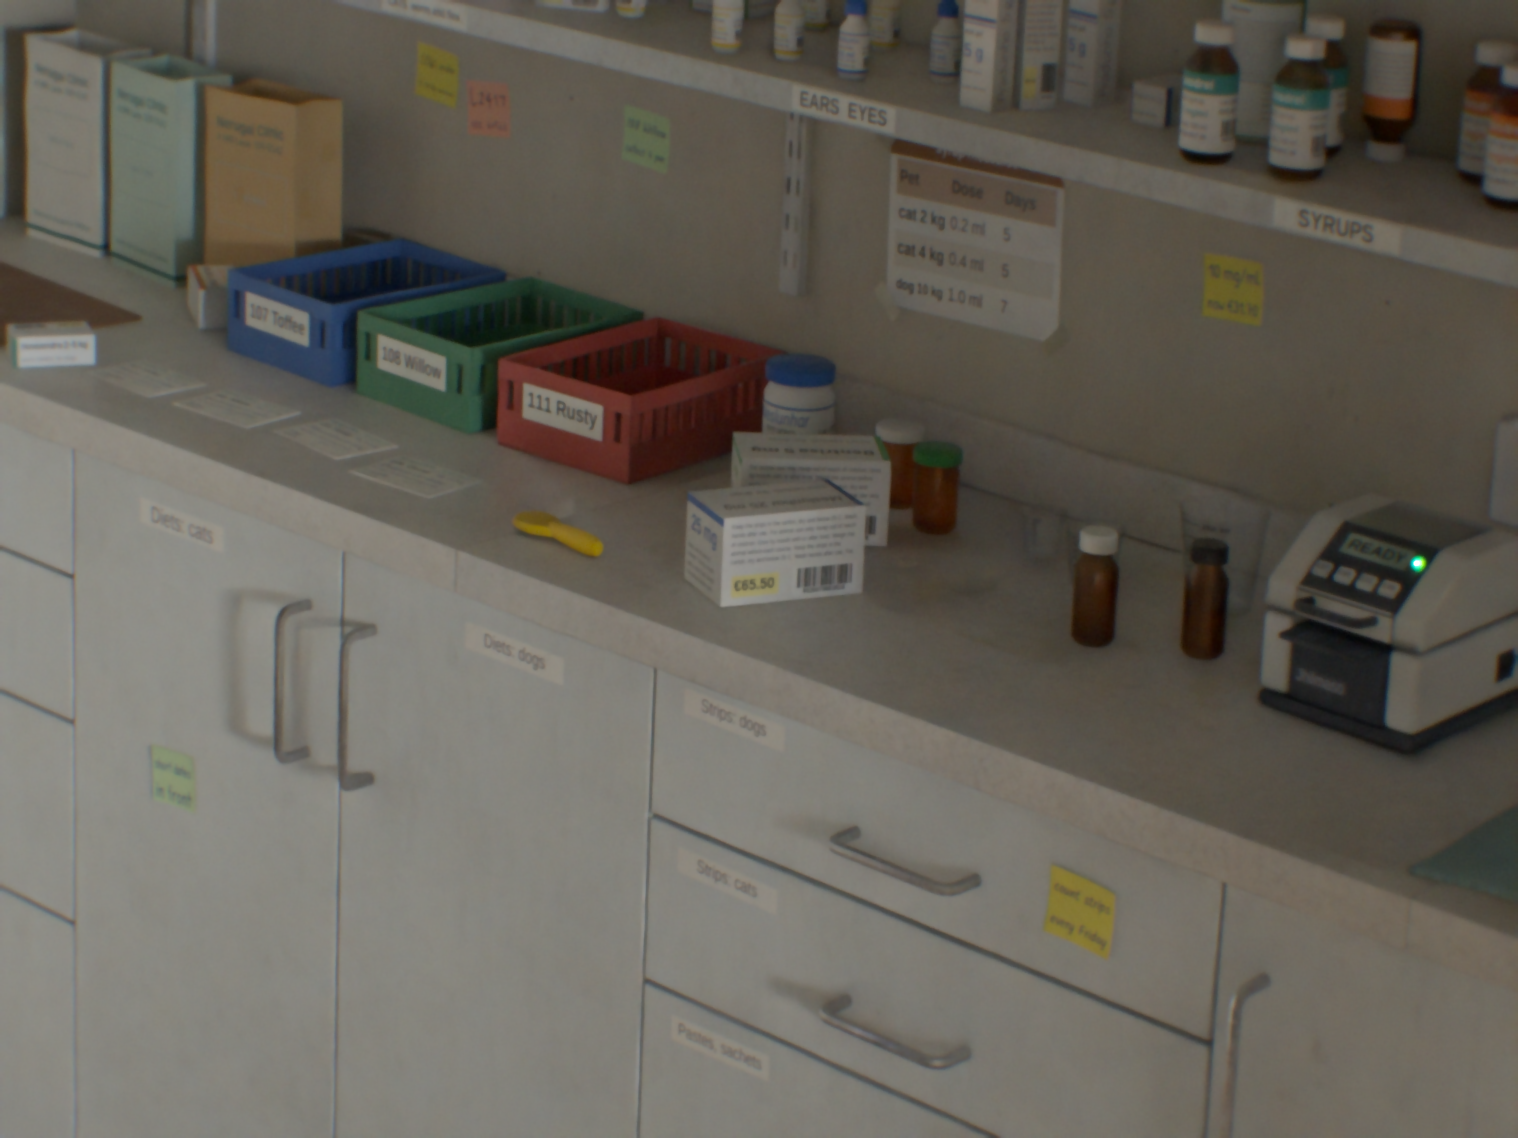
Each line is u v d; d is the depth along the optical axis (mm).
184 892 3755
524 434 3644
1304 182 3097
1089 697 3094
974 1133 3096
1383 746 3025
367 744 3531
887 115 3304
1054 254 3524
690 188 3823
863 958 3148
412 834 3508
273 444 3630
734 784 3217
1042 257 3534
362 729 3532
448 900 3489
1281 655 3064
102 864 3839
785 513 3257
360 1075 3616
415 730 3482
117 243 4228
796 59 3468
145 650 3734
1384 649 3004
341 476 3546
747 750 3200
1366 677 3011
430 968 3522
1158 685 3130
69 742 3843
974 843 3046
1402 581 3011
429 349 3715
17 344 3818
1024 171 3532
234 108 4061
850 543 3291
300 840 3620
